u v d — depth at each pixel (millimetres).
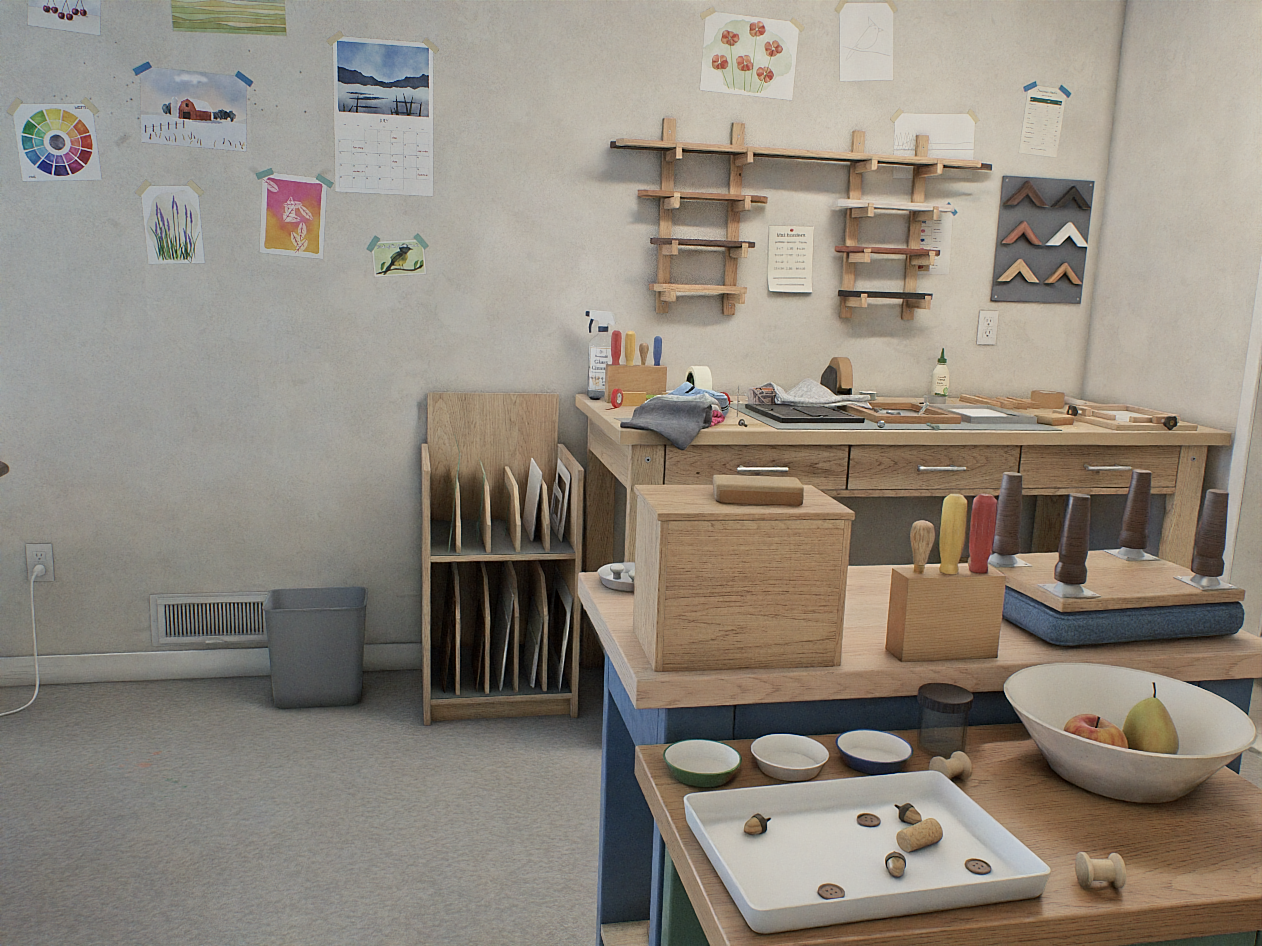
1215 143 3151
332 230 3167
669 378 3466
